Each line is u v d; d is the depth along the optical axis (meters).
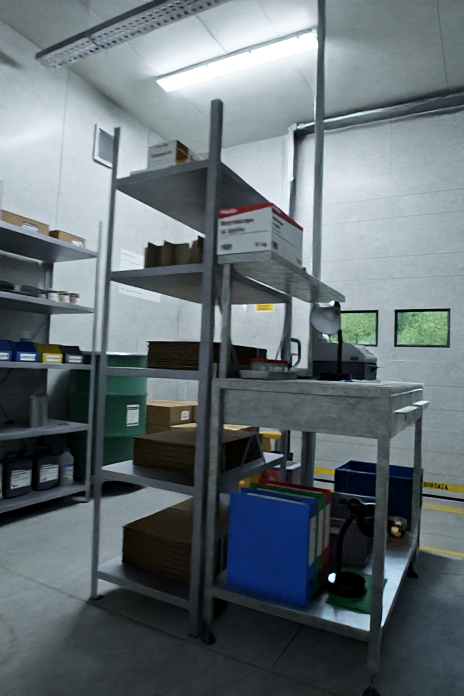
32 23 2.942
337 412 1.370
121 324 4.041
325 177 4.150
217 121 1.609
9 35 2.971
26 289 2.686
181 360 1.845
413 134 3.798
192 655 1.436
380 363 3.694
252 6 2.761
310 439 2.369
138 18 2.600
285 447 2.223
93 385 3.052
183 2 2.469
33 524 2.547
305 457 2.335
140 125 4.206
